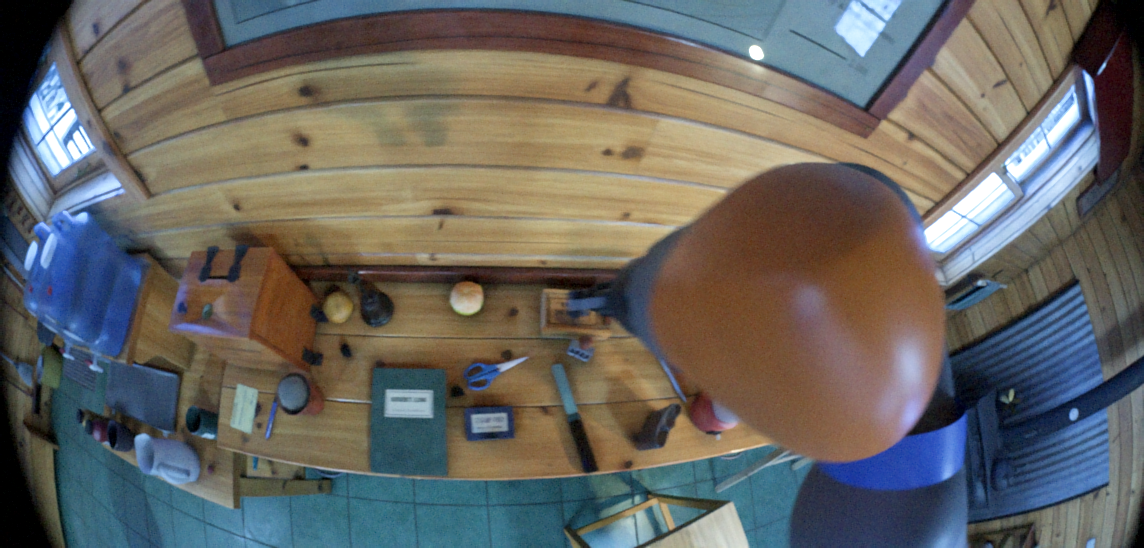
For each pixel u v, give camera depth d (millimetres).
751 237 119
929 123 443
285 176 458
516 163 537
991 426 1191
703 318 139
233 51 226
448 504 1283
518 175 561
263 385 594
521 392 741
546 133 490
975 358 1692
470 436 665
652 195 636
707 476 1557
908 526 118
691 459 747
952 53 298
